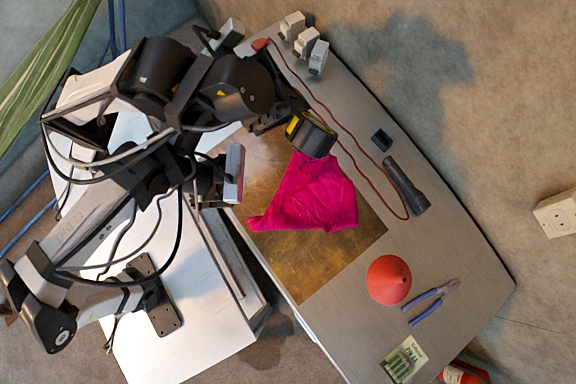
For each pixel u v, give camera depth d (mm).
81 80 380
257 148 828
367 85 876
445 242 758
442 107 658
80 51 1564
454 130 666
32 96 1063
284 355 1454
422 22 552
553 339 668
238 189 492
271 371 1435
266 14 1132
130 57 309
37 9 1160
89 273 743
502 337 953
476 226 765
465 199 773
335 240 766
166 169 425
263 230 764
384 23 650
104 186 379
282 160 818
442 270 741
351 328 716
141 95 309
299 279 746
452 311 715
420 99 710
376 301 729
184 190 519
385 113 847
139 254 743
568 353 619
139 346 698
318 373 1428
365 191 795
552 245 546
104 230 382
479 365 1290
